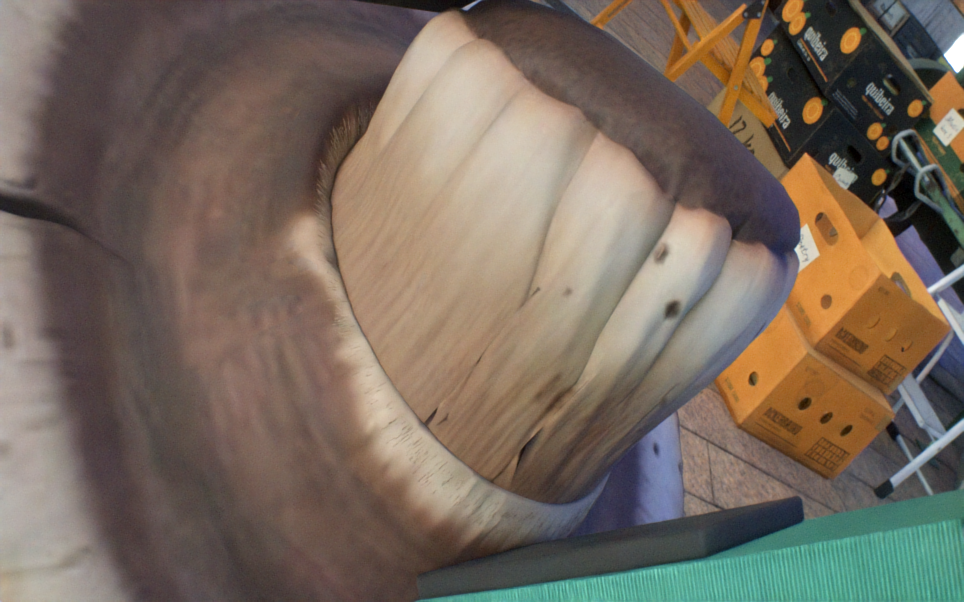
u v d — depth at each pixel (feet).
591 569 0.387
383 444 0.434
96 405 0.418
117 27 0.461
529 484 0.450
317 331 0.434
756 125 17.176
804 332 12.212
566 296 0.408
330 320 0.436
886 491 14.273
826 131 16.397
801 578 0.336
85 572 0.404
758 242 0.421
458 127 0.416
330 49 0.510
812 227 12.375
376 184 0.442
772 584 0.342
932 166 15.920
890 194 19.185
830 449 12.925
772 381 12.050
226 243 0.446
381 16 0.556
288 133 0.465
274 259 0.441
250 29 0.501
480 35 0.433
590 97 0.404
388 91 0.451
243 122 0.468
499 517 0.449
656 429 0.637
